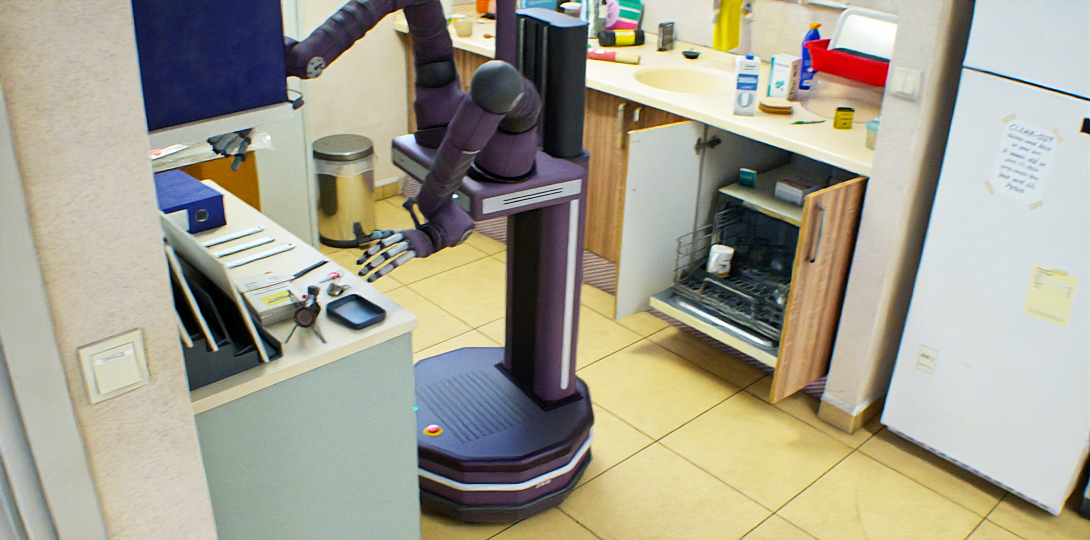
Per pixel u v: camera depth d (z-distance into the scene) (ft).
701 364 10.945
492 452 8.005
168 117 4.224
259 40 4.393
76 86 3.218
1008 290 8.016
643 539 8.265
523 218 8.156
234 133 5.891
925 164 8.574
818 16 11.109
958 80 8.439
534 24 7.312
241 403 4.983
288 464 5.372
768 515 8.575
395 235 5.847
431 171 6.123
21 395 3.450
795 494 8.850
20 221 3.214
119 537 4.049
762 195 10.686
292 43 5.986
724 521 8.495
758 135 9.655
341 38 6.057
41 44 3.074
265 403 5.095
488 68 5.493
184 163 9.498
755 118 10.015
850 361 9.488
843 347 9.506
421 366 9.199
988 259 8.083
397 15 14.002
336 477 5.677
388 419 5.800
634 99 10.831
